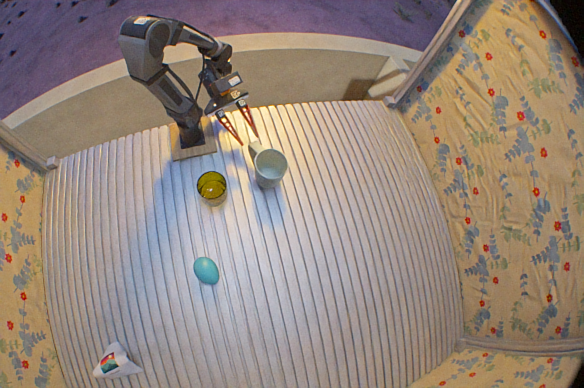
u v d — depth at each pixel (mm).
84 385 484
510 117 289
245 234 633
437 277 602
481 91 365
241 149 717
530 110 204
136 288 594
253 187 670
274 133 723
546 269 201
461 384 334
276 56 1239
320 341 566
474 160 481
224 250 620
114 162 685
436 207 673
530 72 148
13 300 405
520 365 179
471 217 533
